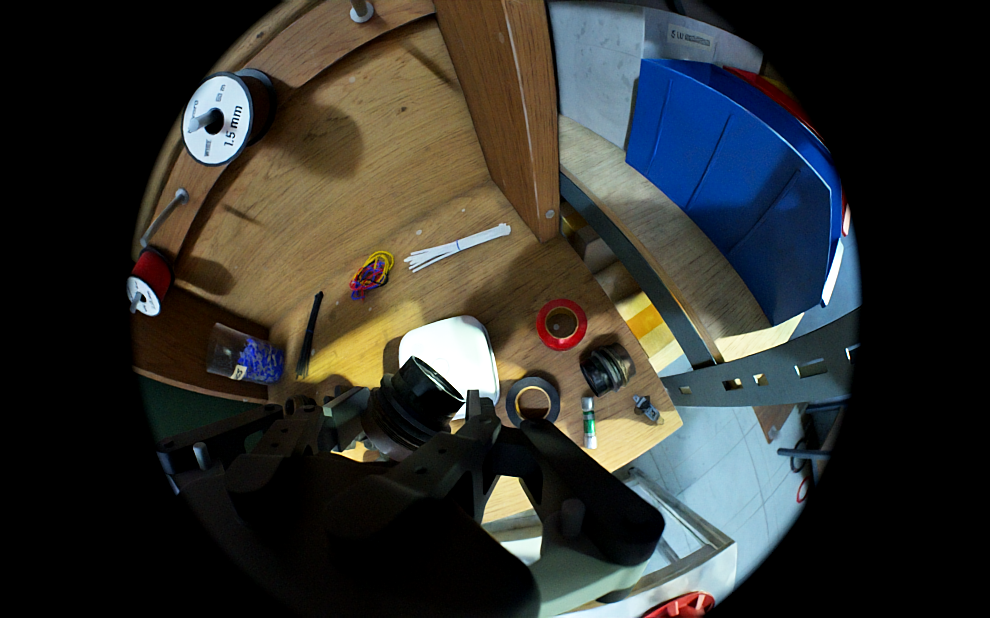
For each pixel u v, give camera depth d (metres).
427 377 0.099
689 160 0.144
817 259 0.061
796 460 0.418
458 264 0.328
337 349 0.328
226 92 0.058
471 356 0.237
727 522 0.486
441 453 0.051
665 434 0.187
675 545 0.544
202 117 0.051
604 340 0.242
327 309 0.369
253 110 0.089
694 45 0.099
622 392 0.217
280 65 0.097
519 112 0.151
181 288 0.191
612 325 0.245
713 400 0.148
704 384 0.157
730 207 0.128
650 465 0.756
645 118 0.159
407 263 0.354
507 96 0.149
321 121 0.188
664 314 0.195
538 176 0.206
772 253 0.103
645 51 0.114
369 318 0.333
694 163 0.141
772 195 0.083
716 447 0.679
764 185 0.086
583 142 0.254
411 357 0.110
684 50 0.108
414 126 0.254
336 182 0.266
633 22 0.093
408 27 0.139
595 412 0.217
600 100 0.209
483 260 0.320
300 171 0.222
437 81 0.212
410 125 0.250
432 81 0.210
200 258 0.195
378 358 0.303
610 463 0.193
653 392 0.207
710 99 0.087
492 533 0.673
